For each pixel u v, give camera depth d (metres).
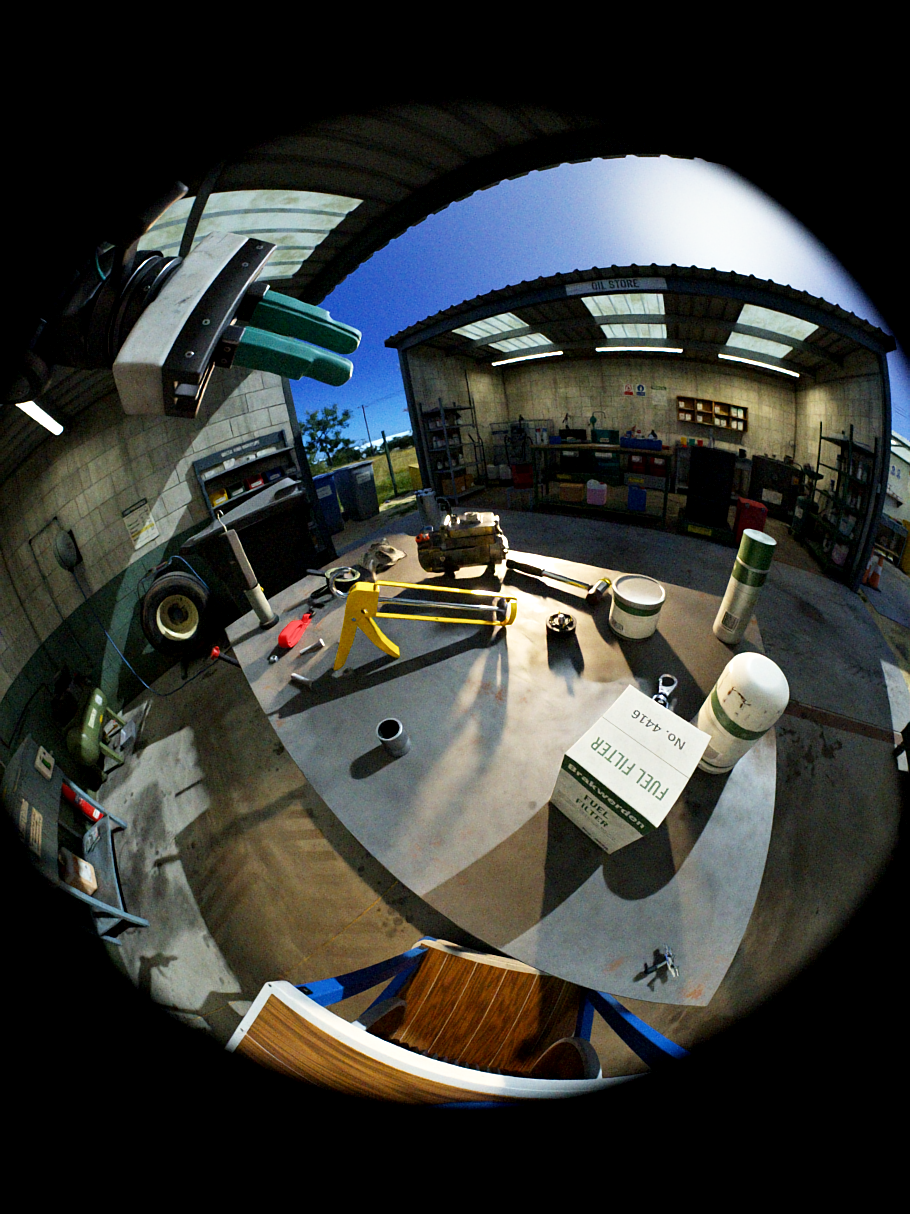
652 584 0.431
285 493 1.399
